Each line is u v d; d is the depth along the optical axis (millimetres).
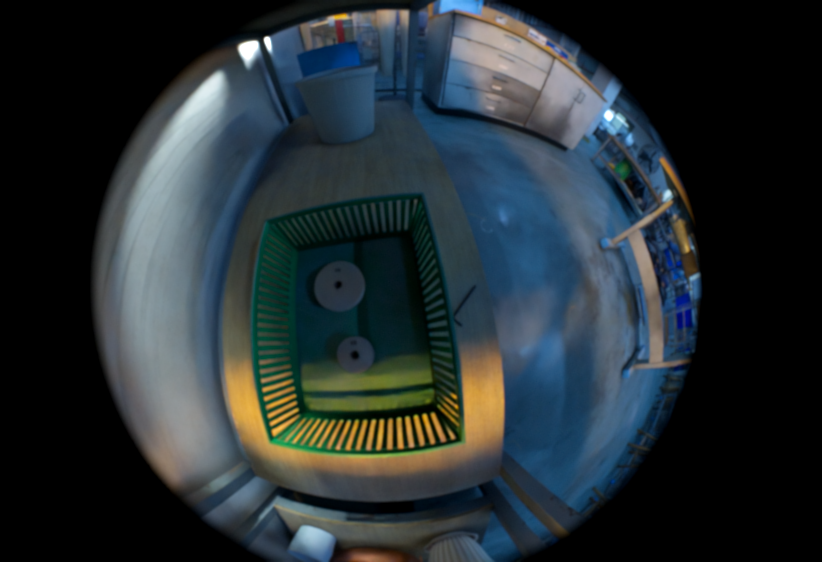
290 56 307
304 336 290
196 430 131
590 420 334
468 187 649
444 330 211
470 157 720
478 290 318
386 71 658
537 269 546
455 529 131
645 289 300
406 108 560
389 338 291
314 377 270
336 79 221
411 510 289
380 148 442
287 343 289
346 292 286
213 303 324
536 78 343
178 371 158
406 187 389
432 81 703
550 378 431
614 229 664
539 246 575
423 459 227
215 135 216
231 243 369
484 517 141
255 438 220
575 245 587
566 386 413
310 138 486
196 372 212
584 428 327
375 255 333
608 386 371
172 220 169
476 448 229
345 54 353
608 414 310
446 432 178
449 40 271
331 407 255
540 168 751
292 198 388
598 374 404
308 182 403
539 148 854
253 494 143
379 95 1061
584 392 391
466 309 308
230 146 303
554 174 751
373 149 441
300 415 231
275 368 275
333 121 363
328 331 294
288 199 387
